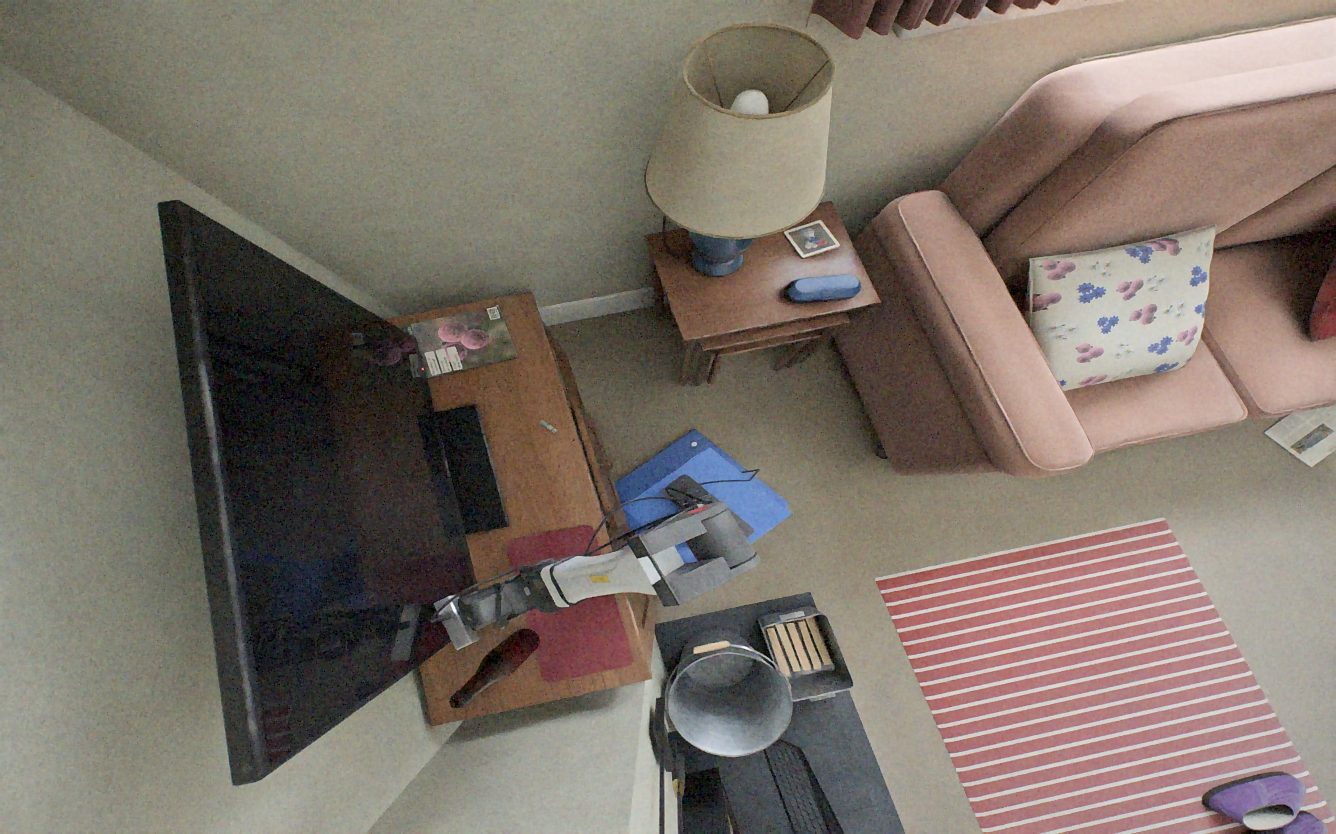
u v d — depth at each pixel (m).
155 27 0.501
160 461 0.525
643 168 0.873
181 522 0.525
